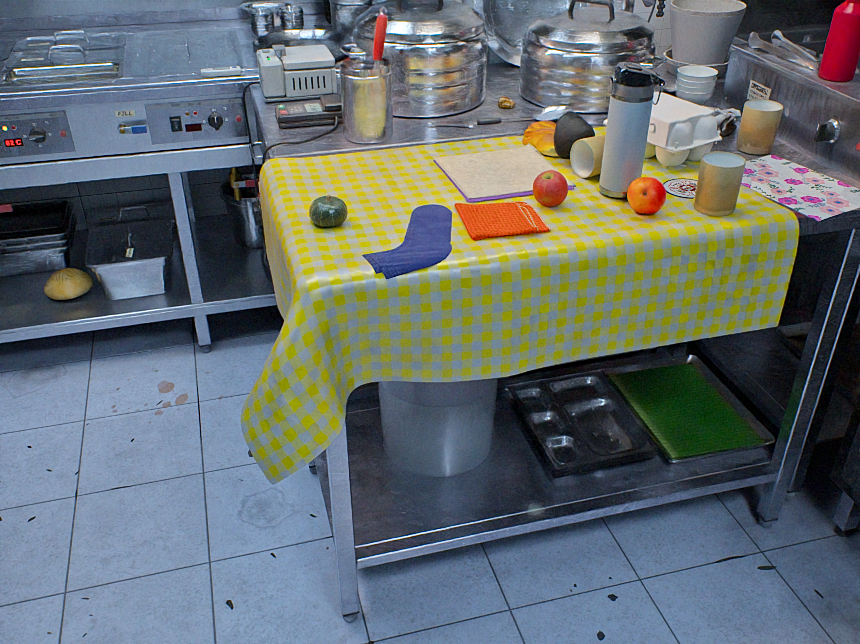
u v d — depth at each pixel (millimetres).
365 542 1867
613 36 2052
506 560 2081
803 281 2641
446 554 2098
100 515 2214
